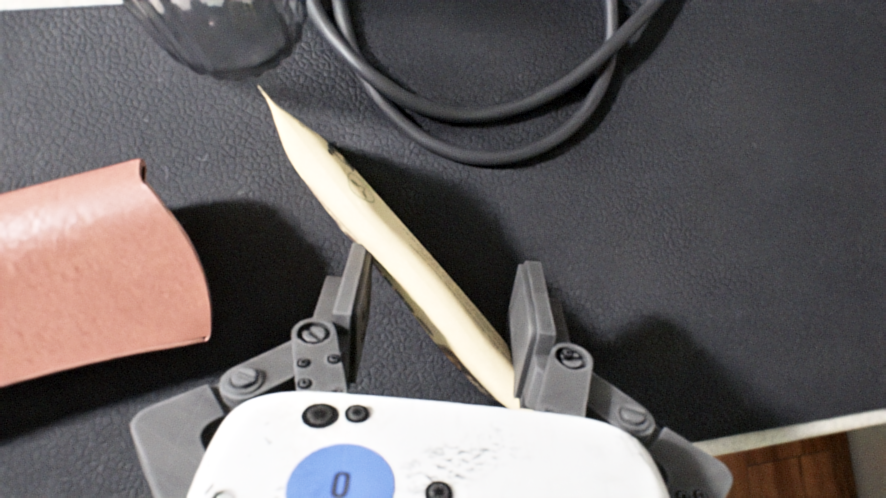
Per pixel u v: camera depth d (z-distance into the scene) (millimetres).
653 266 261
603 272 257
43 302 189
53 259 186
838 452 1211
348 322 164
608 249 258
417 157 249
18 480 217
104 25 236
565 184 258
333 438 120
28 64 230
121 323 198
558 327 181
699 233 265
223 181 237
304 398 131
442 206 249
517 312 192
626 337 256
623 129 264
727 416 260
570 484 117
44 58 231
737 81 275
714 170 269
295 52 246
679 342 259
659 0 261
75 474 220
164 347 204
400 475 113
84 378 223
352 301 168
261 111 242
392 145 248
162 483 125
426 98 252
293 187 241
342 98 247
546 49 262
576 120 254
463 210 250
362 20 251
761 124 274
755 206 270
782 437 266
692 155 268
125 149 233
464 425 128
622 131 264
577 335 253
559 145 259
